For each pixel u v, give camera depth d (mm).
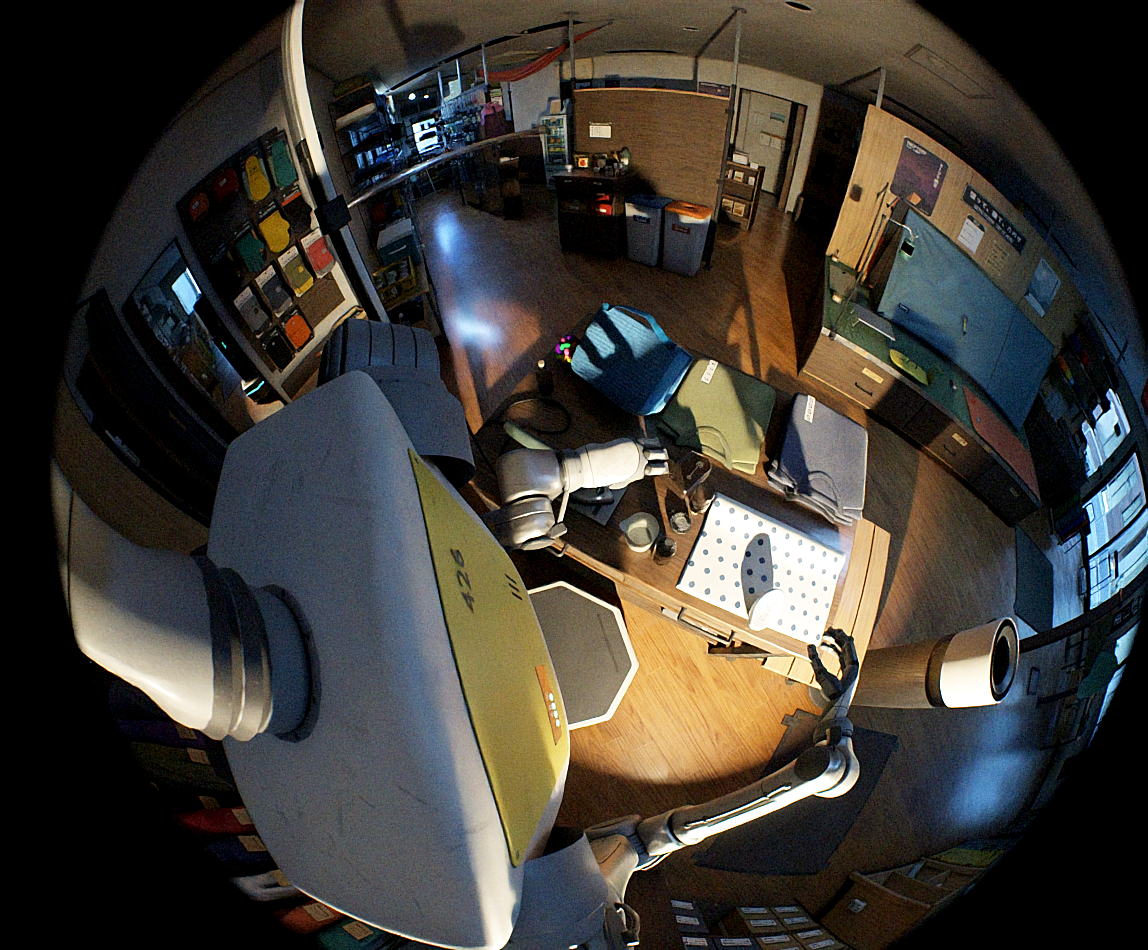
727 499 707
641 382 736
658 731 1095
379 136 1203
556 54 1580
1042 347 813
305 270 993
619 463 521
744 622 598
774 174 4055
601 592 1397
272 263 841
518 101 3741
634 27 1183
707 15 694
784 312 2362
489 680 135
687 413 826
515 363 2048
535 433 817
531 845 93
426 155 4173
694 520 706
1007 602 1060
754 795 267
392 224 1901
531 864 77
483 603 177
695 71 2399
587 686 990
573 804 920
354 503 110
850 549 655
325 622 86
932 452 1636
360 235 1681
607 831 297
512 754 119
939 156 739
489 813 74
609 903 100
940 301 1385
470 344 2163
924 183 1046
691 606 620
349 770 59
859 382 1705
